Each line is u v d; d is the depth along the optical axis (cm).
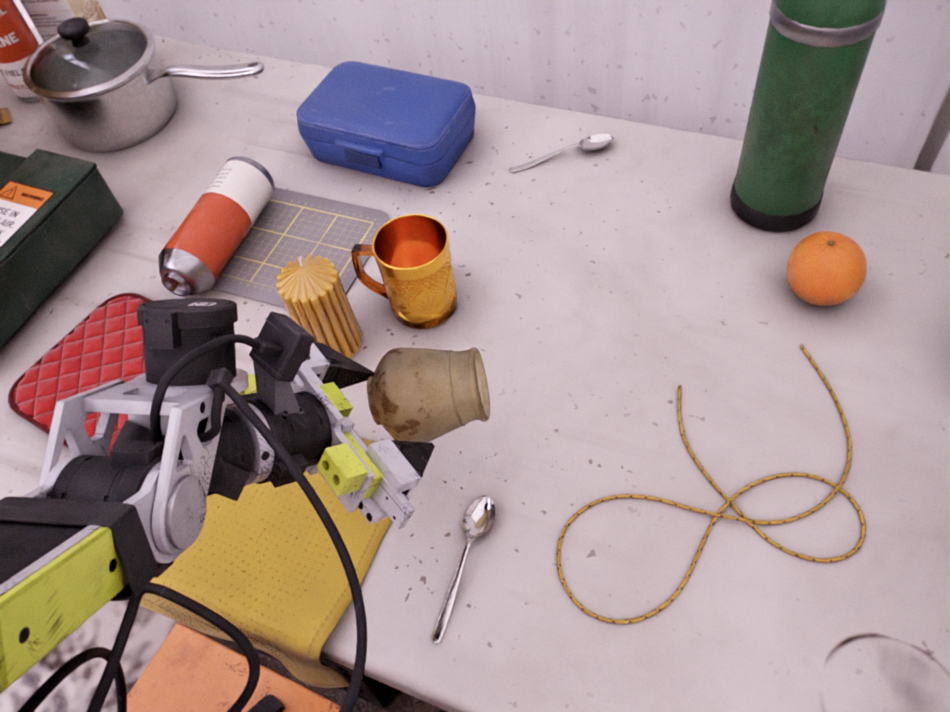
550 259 93.8
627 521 73.9
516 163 104.1
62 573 36.0
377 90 103.9
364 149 100.5
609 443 78.8
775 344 83.6
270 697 64.7
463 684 67.0
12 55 116.7
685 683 65.3
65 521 39.9
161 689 66.9
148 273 99.1
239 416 56.7
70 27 106.9
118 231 104.2
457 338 88.3
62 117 110.0
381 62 131.1
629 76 114.9
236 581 73.7
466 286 92.7
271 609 71.5
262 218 102.5
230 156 110.9
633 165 101.7
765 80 80.4
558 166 103.0
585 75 117.7
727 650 66.5
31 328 95.7
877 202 93.7
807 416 78.3
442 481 78.2
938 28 94.1
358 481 57.8
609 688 65.7
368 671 69.4
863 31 72.7
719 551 71.4
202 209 94.2
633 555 72.0
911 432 76.3
